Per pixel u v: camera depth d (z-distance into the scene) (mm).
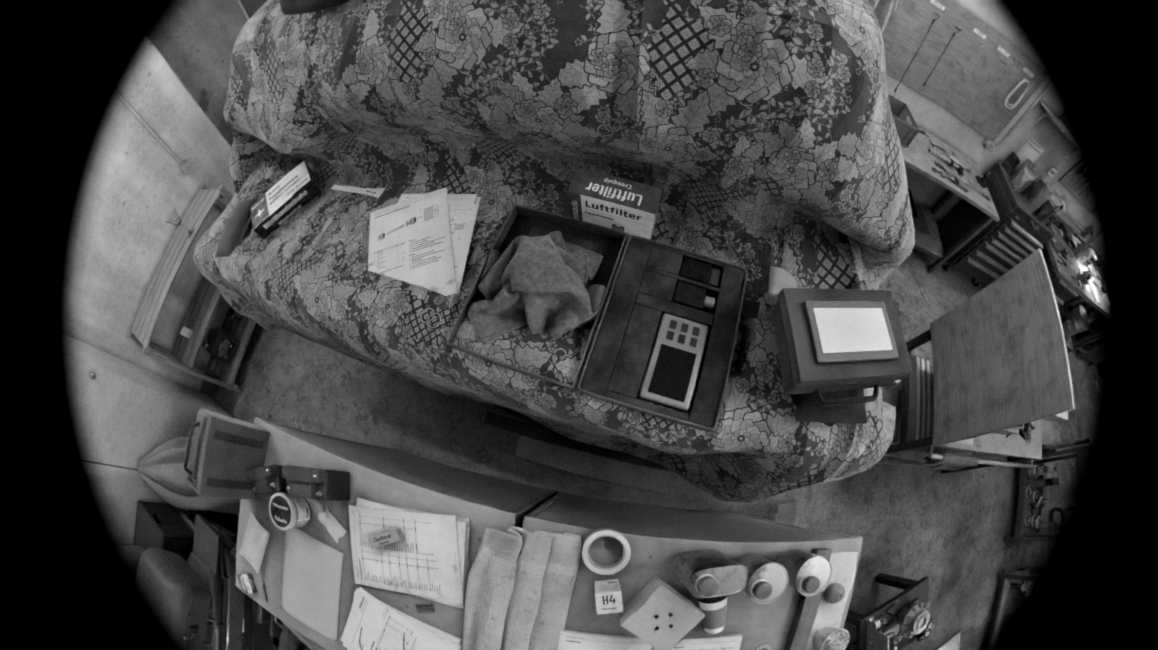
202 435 586
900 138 1506
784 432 605
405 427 1873
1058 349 473
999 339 746
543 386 675
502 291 684
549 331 714
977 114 1273
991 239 1612
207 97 1725
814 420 586
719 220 752
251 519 707
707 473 887
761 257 776
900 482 1655
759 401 635
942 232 2174
